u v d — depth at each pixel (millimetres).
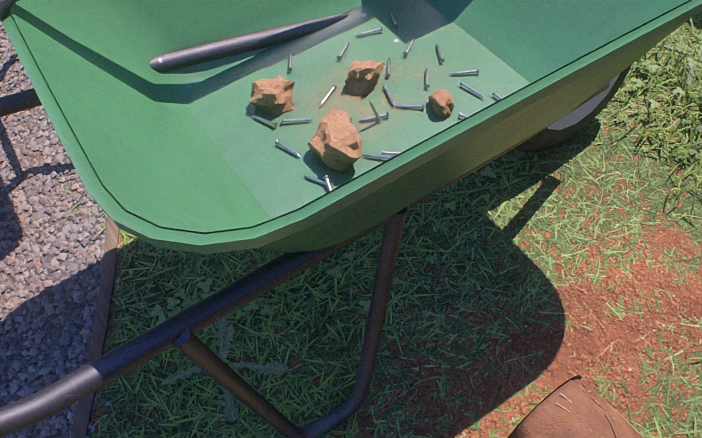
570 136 1333
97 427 1072
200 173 865
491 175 1320
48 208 1335
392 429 1052
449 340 1133
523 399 1067
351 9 1098
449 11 1078
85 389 653
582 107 1274
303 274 1217
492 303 1168
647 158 1335
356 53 1037
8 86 1569
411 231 1261
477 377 1093
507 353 1113
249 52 1046
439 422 1054
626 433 859
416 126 944
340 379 1104
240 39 1028
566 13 974
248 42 1032
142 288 1220
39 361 1146
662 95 1433
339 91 991
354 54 1036
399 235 858
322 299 1191
